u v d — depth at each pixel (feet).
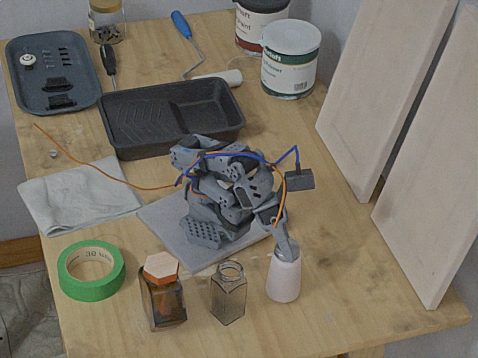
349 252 5.232
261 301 4.945
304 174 4.621
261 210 4.704
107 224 5.326
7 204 7.838
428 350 5.808
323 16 6.503
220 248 5.152
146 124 5.842
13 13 6.659
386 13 5.209
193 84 6.095
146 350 4.681
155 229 5.244
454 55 4.640
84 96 6.180
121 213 5.368
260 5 6.347
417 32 4.931
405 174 5.072
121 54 6.571
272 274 4.841
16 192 7.780
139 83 6.326
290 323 4.842
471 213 4.540
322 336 4.787
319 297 4.980
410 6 4.989
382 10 5.246
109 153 5.782
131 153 5.667
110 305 4.888
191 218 5.245
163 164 5.724
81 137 5.886
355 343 4.762
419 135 4.940
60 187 5.494
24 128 5.932
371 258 5.204
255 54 6.598
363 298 4.985
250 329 4.804
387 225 5.252
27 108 5.963
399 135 5.666
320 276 5.091
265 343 4.741
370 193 5.488
